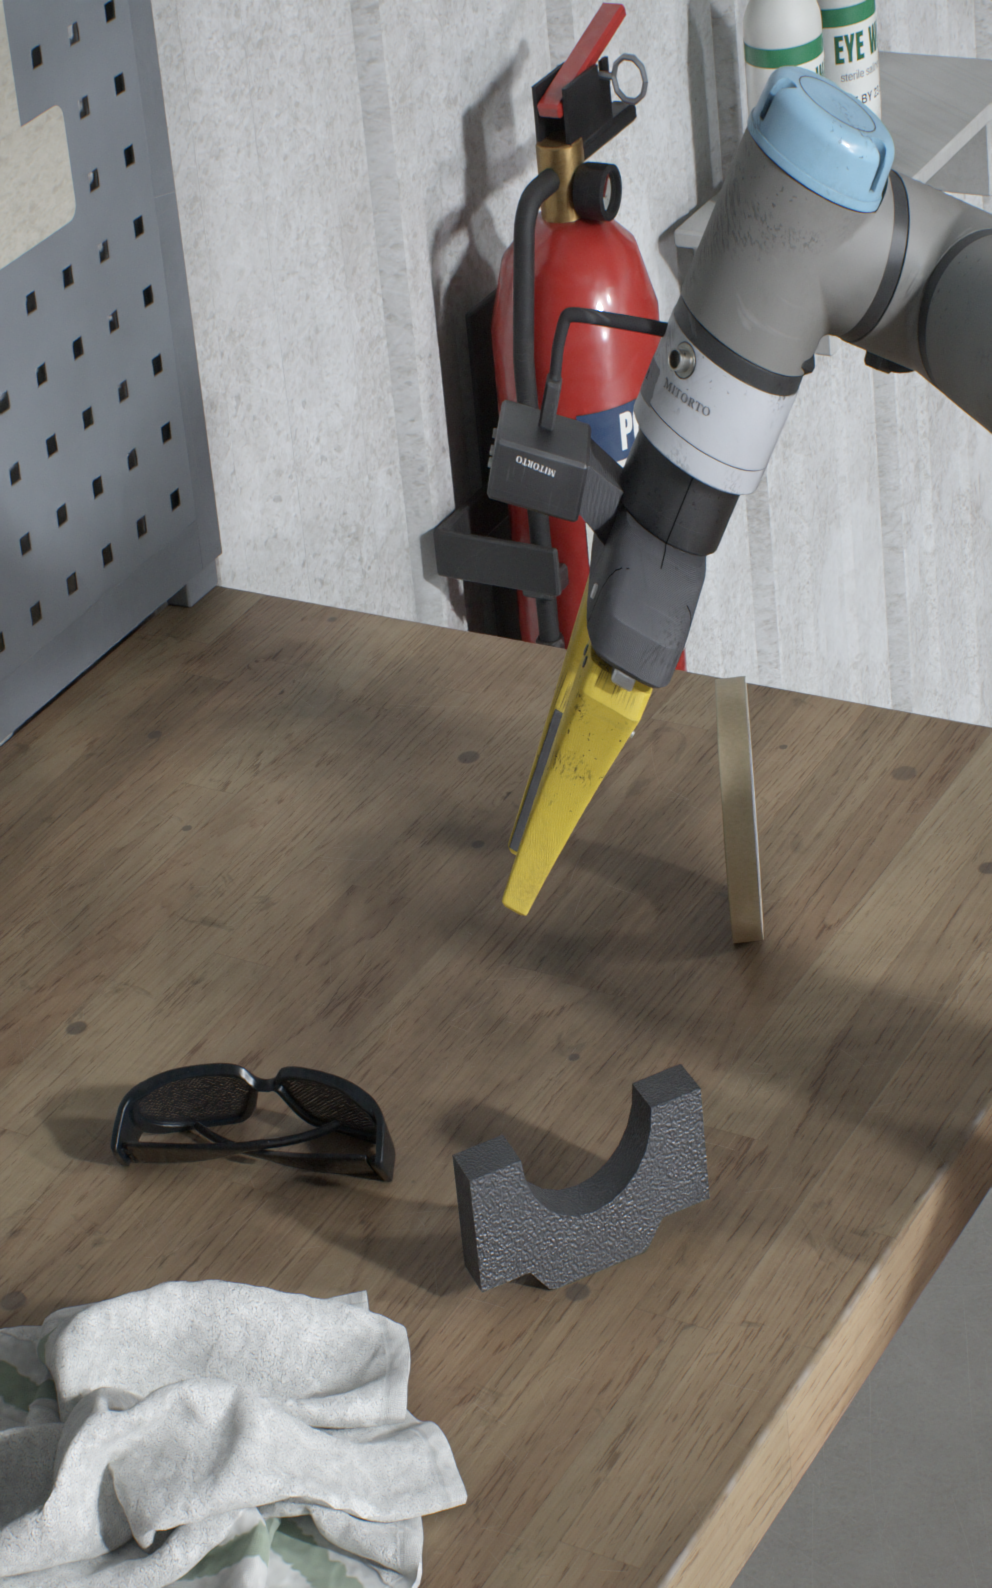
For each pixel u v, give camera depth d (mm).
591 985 1908
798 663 3264
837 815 2020
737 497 1538
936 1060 1806
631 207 2886
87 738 2222
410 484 2641
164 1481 1539
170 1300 1654
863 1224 1701
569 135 2564
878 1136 1759
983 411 1459
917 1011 1845
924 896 1936
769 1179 1741
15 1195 1818
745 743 1859
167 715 2233
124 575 2273
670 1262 1697
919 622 3440
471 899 1998
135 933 2017
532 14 2727
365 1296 1703
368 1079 1862
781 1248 1694
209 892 2044
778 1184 1737
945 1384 3175
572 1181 1762
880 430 3348
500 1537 1551
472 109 2668
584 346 2570
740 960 1908
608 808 2062
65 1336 1632
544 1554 1538
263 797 2128
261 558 2495
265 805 2120
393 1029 1899
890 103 3097
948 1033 1825
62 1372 1623
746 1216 1719
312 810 2107
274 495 2491
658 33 2902
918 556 3470
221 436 2402
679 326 1509
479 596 2758
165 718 2230
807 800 2038
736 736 1861
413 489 2642
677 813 2046
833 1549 3017
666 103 2927
